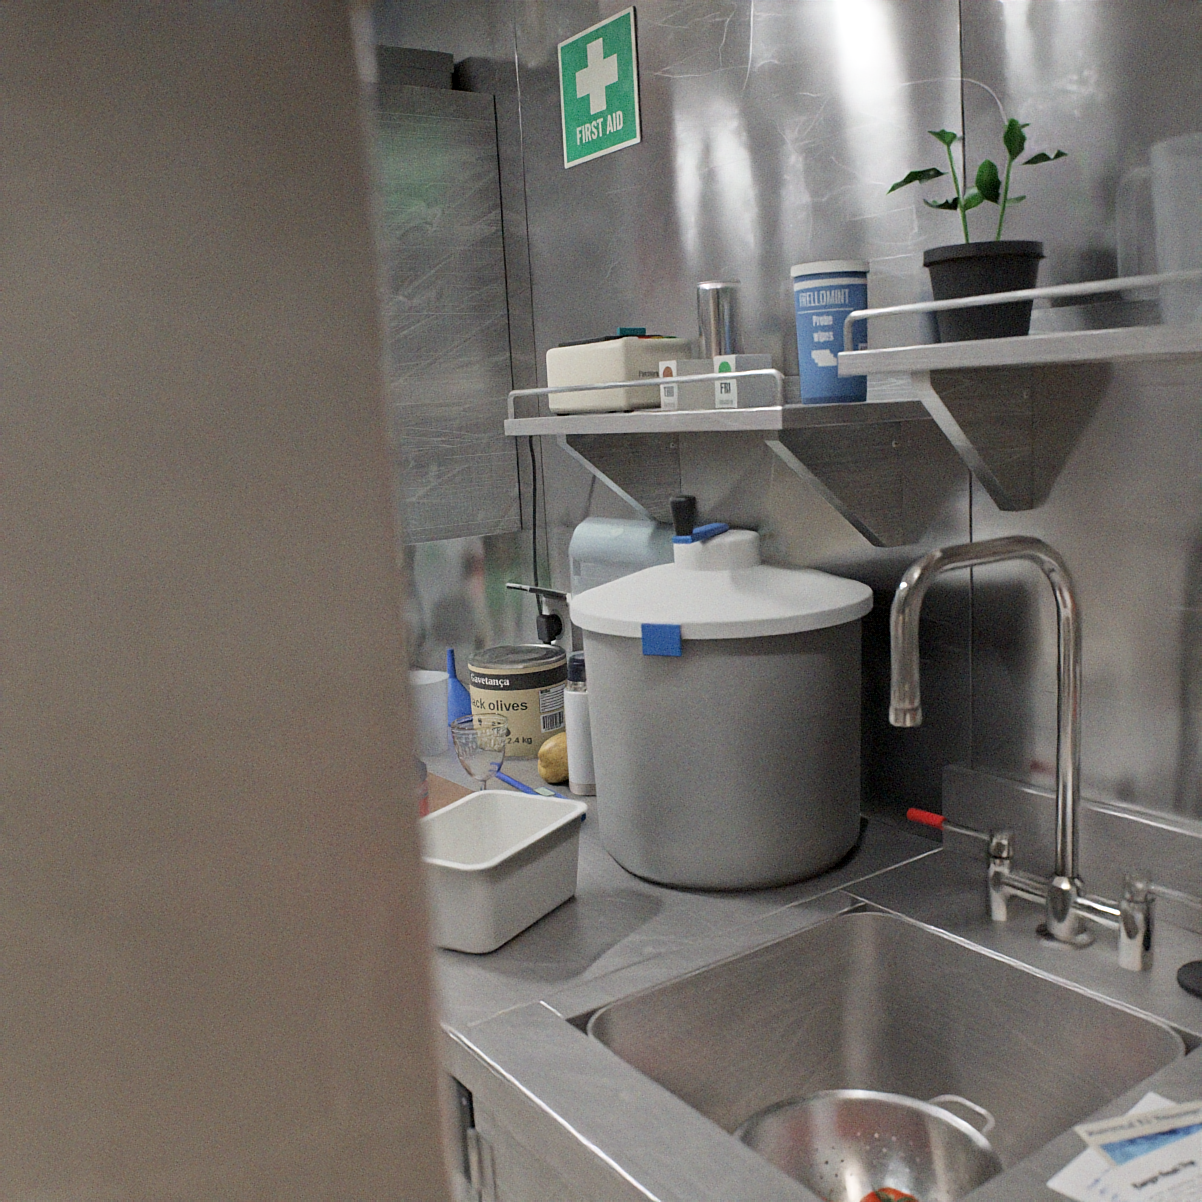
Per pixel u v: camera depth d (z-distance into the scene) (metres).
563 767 1.692
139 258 0.241
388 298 1.944
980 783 1.327
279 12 0.252
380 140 1.909
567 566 2.021
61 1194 0.249
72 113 0.231
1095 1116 0.854
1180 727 1.136
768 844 1.281
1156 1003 1.005
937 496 1.348
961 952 1.150
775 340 1.532
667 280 1.697
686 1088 1.126
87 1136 0.251
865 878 1.320
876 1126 1.108
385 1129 0.292
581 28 1.785
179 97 0.242
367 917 0.284
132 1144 0.257
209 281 0.249
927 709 1.402
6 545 0.232
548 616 1.950
